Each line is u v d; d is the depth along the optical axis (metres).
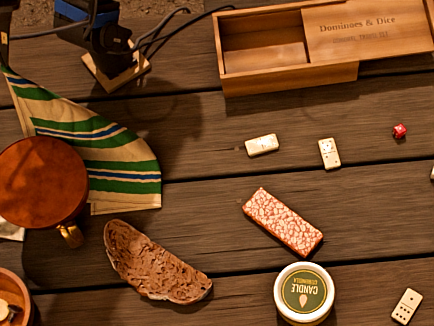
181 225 0.845
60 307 0.808
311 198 0.857
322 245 0.835
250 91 0.903
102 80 0.910
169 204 0.855
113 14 0.809
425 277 0.820
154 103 0.908
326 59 0.877
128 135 0.816
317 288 0.766
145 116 0.901
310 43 0.886
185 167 0.874
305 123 0.896
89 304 0.809
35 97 0.703
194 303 0.809
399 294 0.812
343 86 0.916
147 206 0.848
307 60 0.925
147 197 0.853
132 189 0.860
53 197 0.760
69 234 0.779
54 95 0.719
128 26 0.953
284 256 0.830
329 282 0.768
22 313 0.794
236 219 0.848
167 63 0.930
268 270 0.837
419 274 0.821
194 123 0.897
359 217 0.848
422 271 0.822
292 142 0.886
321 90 0.914
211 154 0.880
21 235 0.836
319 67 0.872
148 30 0.950
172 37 0.946
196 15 0.959
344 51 0.881
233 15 0.900
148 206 0.848
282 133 0.891
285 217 0.833
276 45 0.934
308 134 0.890
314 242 0.821
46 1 1.887
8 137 0.890
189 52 0.937
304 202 0.856
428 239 0.837
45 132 0.770
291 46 0.934
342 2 0.909
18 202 0.755
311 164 0.875
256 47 0.933
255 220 0.840
